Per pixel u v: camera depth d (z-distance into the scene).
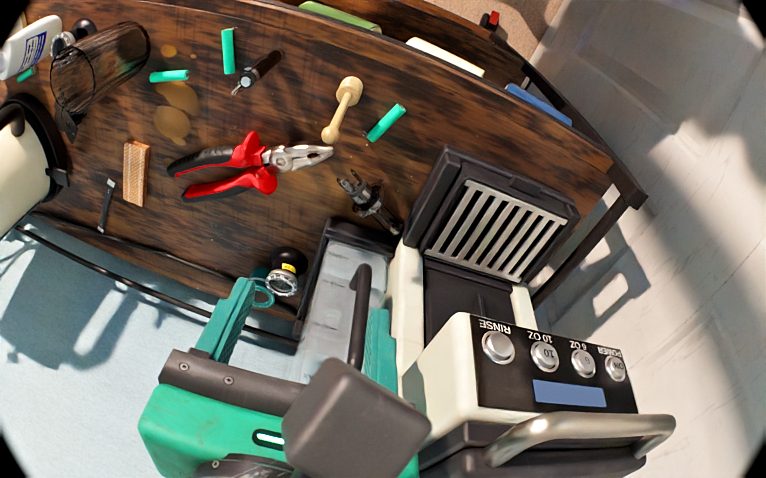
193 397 0.130
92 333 0.434
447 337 0.224
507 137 0.357
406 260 0.388
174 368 0.139
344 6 0.605
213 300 0.575
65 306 0.434
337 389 0.070
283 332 0.590
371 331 0.218
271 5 0.289
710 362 0.314
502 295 0.405
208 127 0.361
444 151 0.352
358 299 0.307
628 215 0.540
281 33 0.298
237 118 0.355
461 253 0.392
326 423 0.067
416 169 0.387
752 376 0.240
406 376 0.269
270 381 0.151
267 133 0.366
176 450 0.111
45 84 0.305
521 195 0.345
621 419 0.151
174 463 0.117
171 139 0.370
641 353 0.426
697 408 0.302
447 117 0.348
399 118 0.352
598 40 0.711
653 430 0.155
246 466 0.106
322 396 0.071
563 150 0.360
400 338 0.318
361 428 0.069
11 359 0.325
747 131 0.310
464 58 0.662
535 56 1.017
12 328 0.354
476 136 0.359
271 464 0.112
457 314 0.228
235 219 0.441
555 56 0.896
